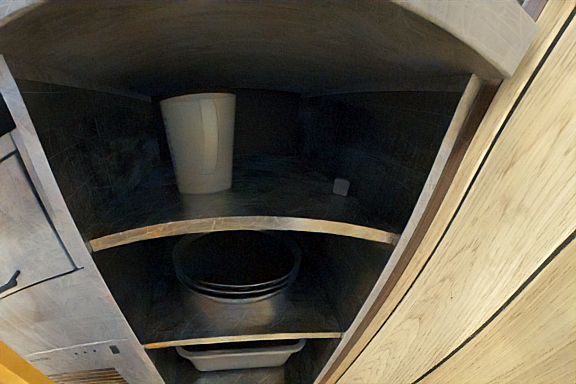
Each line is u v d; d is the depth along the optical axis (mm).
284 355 625
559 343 59
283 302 479
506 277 101
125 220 234
